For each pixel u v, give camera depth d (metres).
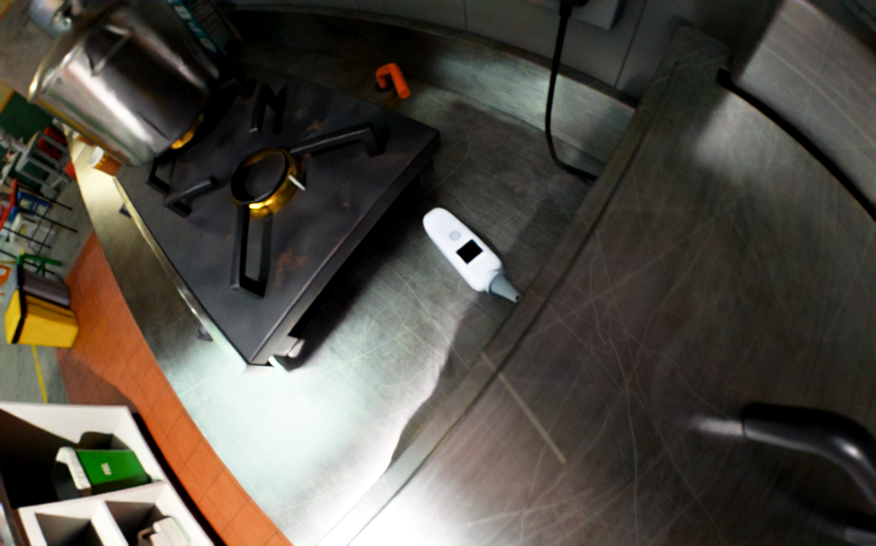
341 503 0.323
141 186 0.449
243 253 0.295
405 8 0.345
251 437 0.367
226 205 0.373
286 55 0.562
